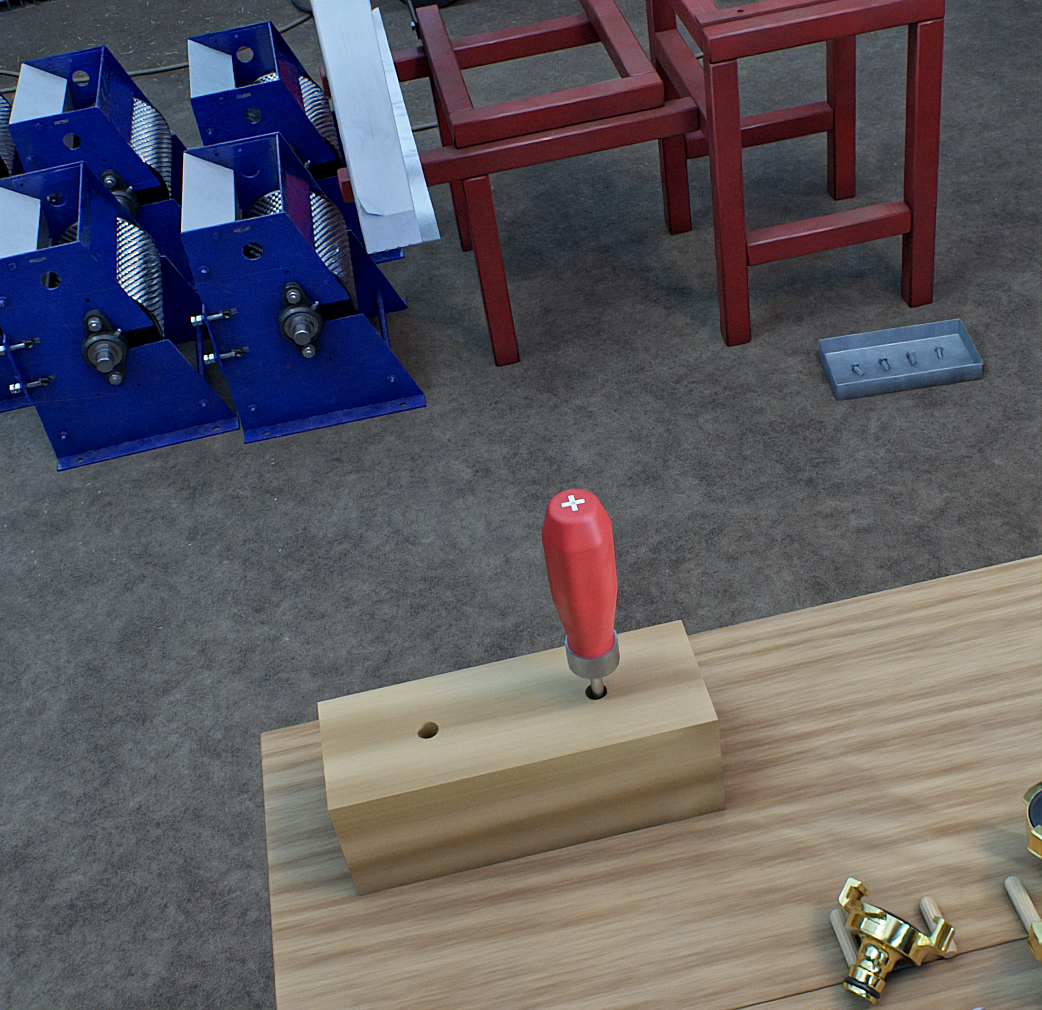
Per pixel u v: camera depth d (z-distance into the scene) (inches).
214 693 77.58
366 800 28.31
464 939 28.98
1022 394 87.40
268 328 89.74
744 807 30.46
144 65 139.43
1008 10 125.34
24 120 100.51
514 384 94.41
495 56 98.34
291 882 30.49
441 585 81.49
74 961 66.37
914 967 27.33
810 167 109.92
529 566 81.74
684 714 28.89
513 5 138.93
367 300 101.47
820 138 112.97
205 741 75.17
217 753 74.47
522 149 86.80
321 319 88.91
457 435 91.23
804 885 28.92
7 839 72.05
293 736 33.44
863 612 34.07
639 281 101.40
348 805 28.28
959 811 29.73
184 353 101.88
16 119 100.11
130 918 67.72
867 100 116.54
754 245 90.06
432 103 125.69
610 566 27.06
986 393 87.88
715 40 81.37
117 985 65.17
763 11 82.38
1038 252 98.08
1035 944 25.62
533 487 86.67
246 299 88.26
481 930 29.08
